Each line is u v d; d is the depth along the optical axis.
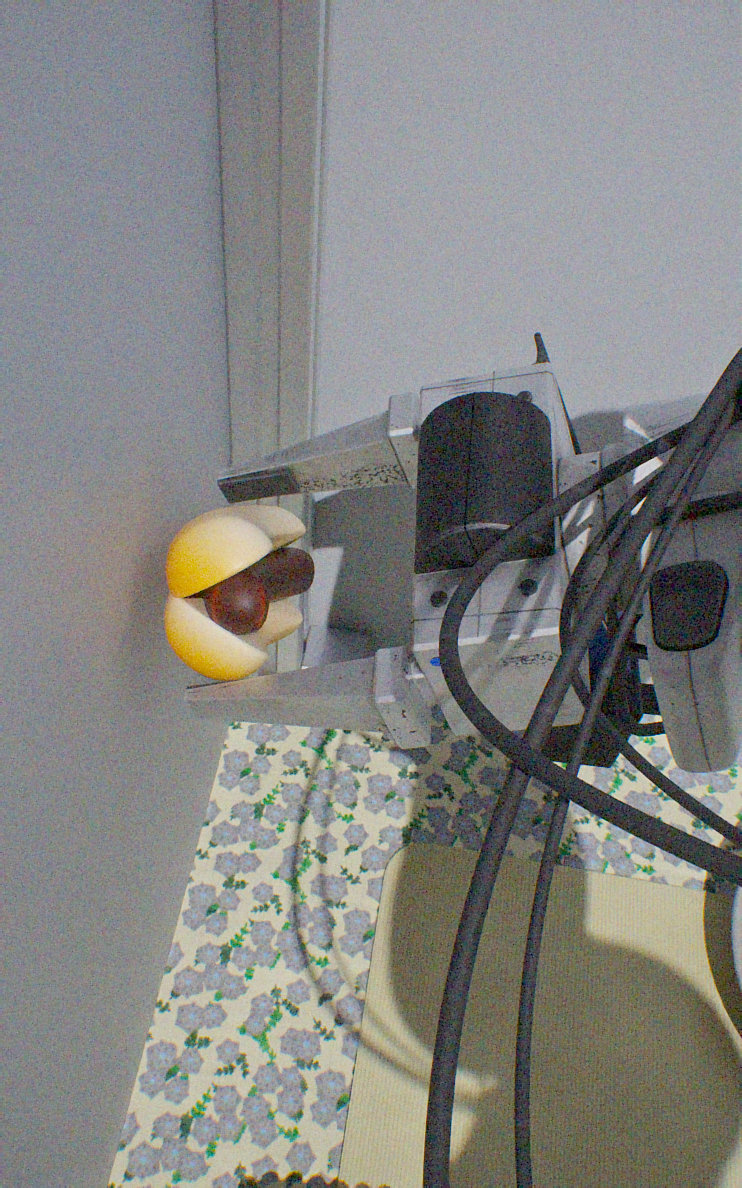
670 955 0.763
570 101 0.550
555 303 0.629
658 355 0.644
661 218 0.586
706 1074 0.723
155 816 0.636
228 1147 0.689
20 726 0.392
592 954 0.760
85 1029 0.557
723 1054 0.731
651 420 0.454
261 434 0.680
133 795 0.575
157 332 0.486
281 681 0.477
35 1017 0.469
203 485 0.624
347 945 0.757
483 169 0.580
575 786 0.289
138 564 0.512
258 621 0.476
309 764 0.828
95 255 0.395
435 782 0.826
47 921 0.463
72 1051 0.539
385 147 0.579
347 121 0.572
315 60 0.510
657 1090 0.716
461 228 0.604
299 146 0.539
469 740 0.846
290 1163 0.686
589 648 0.525
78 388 0.397
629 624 0.323
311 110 0.526
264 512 0.559
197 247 0.533
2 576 0.354
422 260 0.621
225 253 0.585
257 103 0.534
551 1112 0.706
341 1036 0.726
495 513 0.439
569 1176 0.687
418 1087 0.709
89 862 0.512
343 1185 0.678
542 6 0.523
